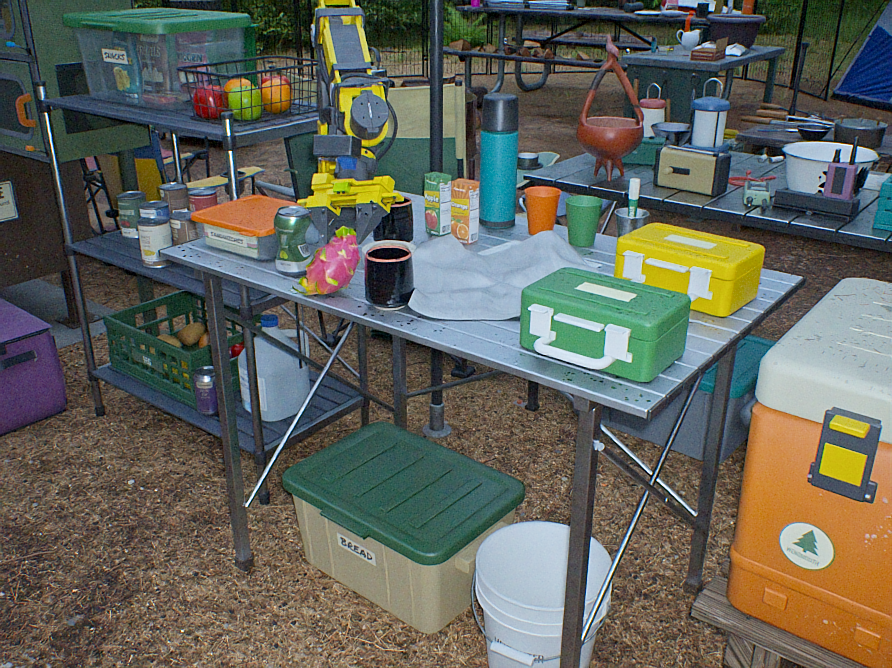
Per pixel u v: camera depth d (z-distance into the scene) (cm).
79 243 235.5
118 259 223.7
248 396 225.5
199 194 238.7
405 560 170.0
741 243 142.9
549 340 123.3
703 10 644.0
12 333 242.3
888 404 102.7
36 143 235.7
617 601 185.2
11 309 257.8
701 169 211.4
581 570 131.2
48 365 250.4
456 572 173.8
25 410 249.1
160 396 236.8
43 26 222.4
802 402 109.2
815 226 189.9
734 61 415.5
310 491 181.9
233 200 185.2
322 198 148.3
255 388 204.0
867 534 109.8
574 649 137.6
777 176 230.2
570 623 136.1
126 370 247.8
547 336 122.8
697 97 415.6
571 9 715.5
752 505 118.7
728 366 164.6
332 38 156.5
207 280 166.3
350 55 155.2
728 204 205.6
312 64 197.4
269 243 172.2
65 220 232.6
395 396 225.4
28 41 221.8
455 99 231.7
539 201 172.7
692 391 158.7
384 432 205.2
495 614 154.6
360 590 185.8
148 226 213.0
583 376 119.7
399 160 245.1
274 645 173.4
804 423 110.7
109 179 339.2
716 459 173.1
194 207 240.6
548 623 150.0
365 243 172.3
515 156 176.4
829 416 105.4
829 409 107.3
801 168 205.1
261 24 1054.4
